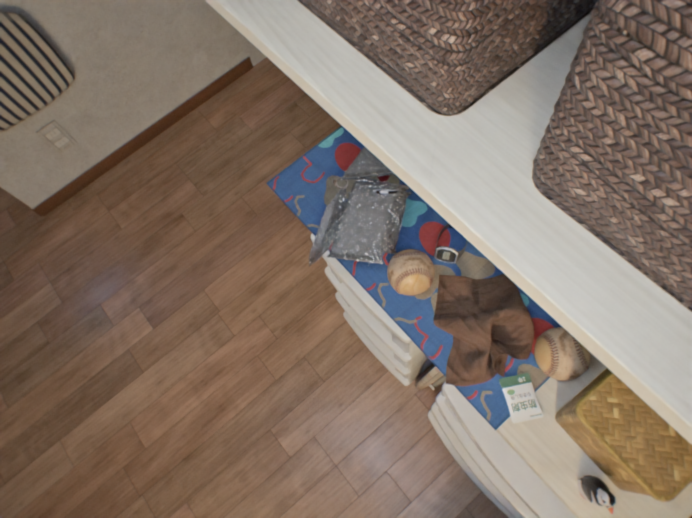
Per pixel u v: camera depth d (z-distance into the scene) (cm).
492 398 71.4
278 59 40.4
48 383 163.2
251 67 205.8
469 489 136.4
